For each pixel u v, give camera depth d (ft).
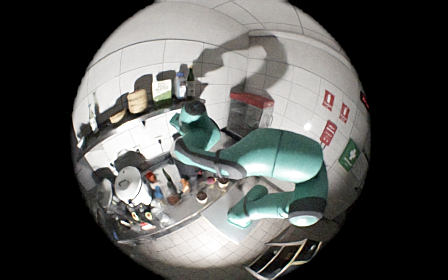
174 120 1.271
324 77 1.334
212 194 2.394
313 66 1.505
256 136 0.606
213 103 3.730
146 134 2.331
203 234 2.789
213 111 3.946
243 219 0.930
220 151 0.691
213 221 1.692
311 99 2.302
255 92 4.224
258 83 3.887
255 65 3.507
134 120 1.253
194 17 0.968
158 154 2.952
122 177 1.318
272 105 3.482
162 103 1.855
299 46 1.398
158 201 1.862
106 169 1.243
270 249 1.443
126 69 0.950
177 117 1.294
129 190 1.182
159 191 2.002
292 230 2.265
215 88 3.401
